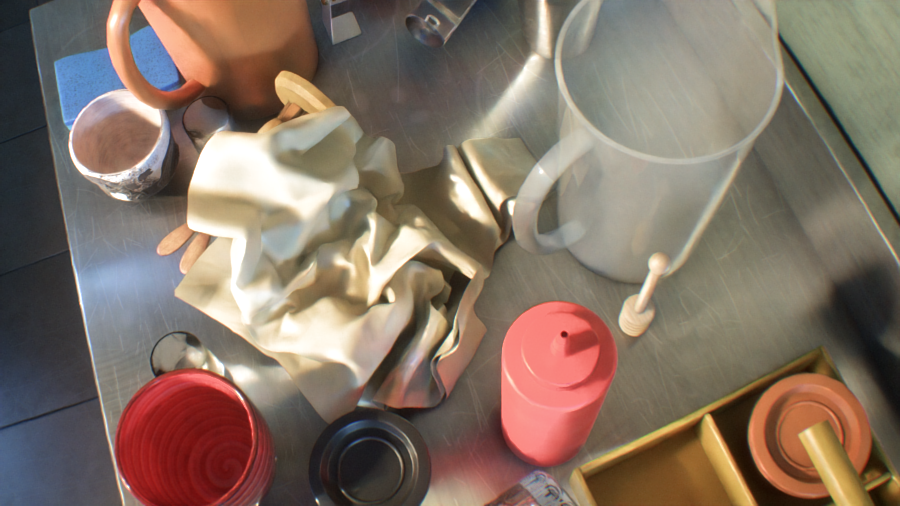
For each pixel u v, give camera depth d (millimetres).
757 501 505
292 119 651
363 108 701
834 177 518
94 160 687
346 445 526
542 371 414
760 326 559
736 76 608
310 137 585
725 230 595
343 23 743
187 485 573
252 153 568
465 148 624
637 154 636
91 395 1587
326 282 595
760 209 597
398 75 709
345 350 542
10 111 1936
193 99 673
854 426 460
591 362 411
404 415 583
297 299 592
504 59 696
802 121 536
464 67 700
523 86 682
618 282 595
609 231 613
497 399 575
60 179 726
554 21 636
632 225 612
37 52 797
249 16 604
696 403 546
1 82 1981
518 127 666
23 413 1595
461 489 552
